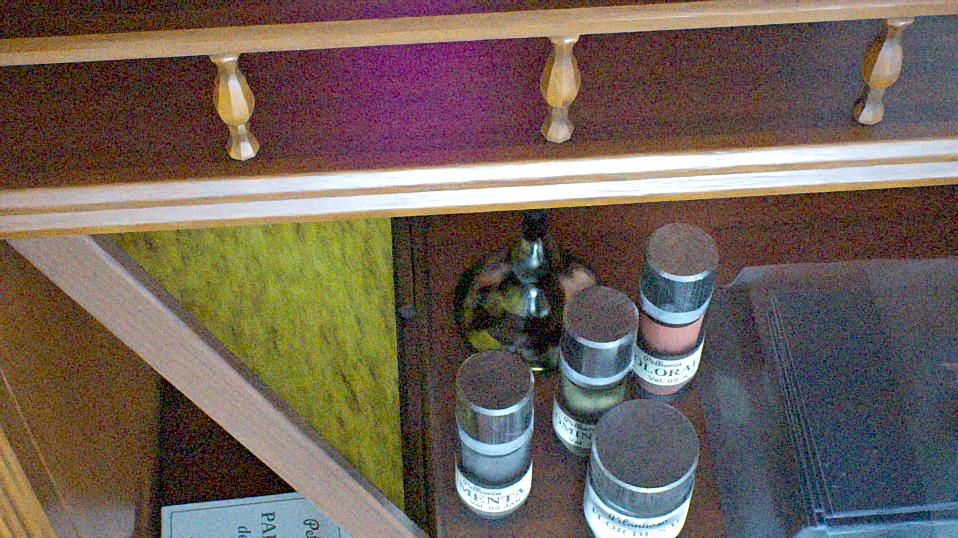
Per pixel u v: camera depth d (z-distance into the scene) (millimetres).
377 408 858
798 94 505
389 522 778
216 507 836
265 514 833
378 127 498
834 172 501
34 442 604
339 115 501
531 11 445
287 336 771
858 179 503
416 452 870
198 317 685
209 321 694
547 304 925
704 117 499
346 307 860
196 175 485
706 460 886
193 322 633
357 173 486
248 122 481
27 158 491
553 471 882
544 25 446
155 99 506
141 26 442
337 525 829
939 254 977
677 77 510
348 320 857
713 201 1005
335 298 848
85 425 695
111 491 744
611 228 992
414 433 878
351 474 742
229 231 743
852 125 496
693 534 856
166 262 671
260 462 887
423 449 871
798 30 523
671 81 509
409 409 909
